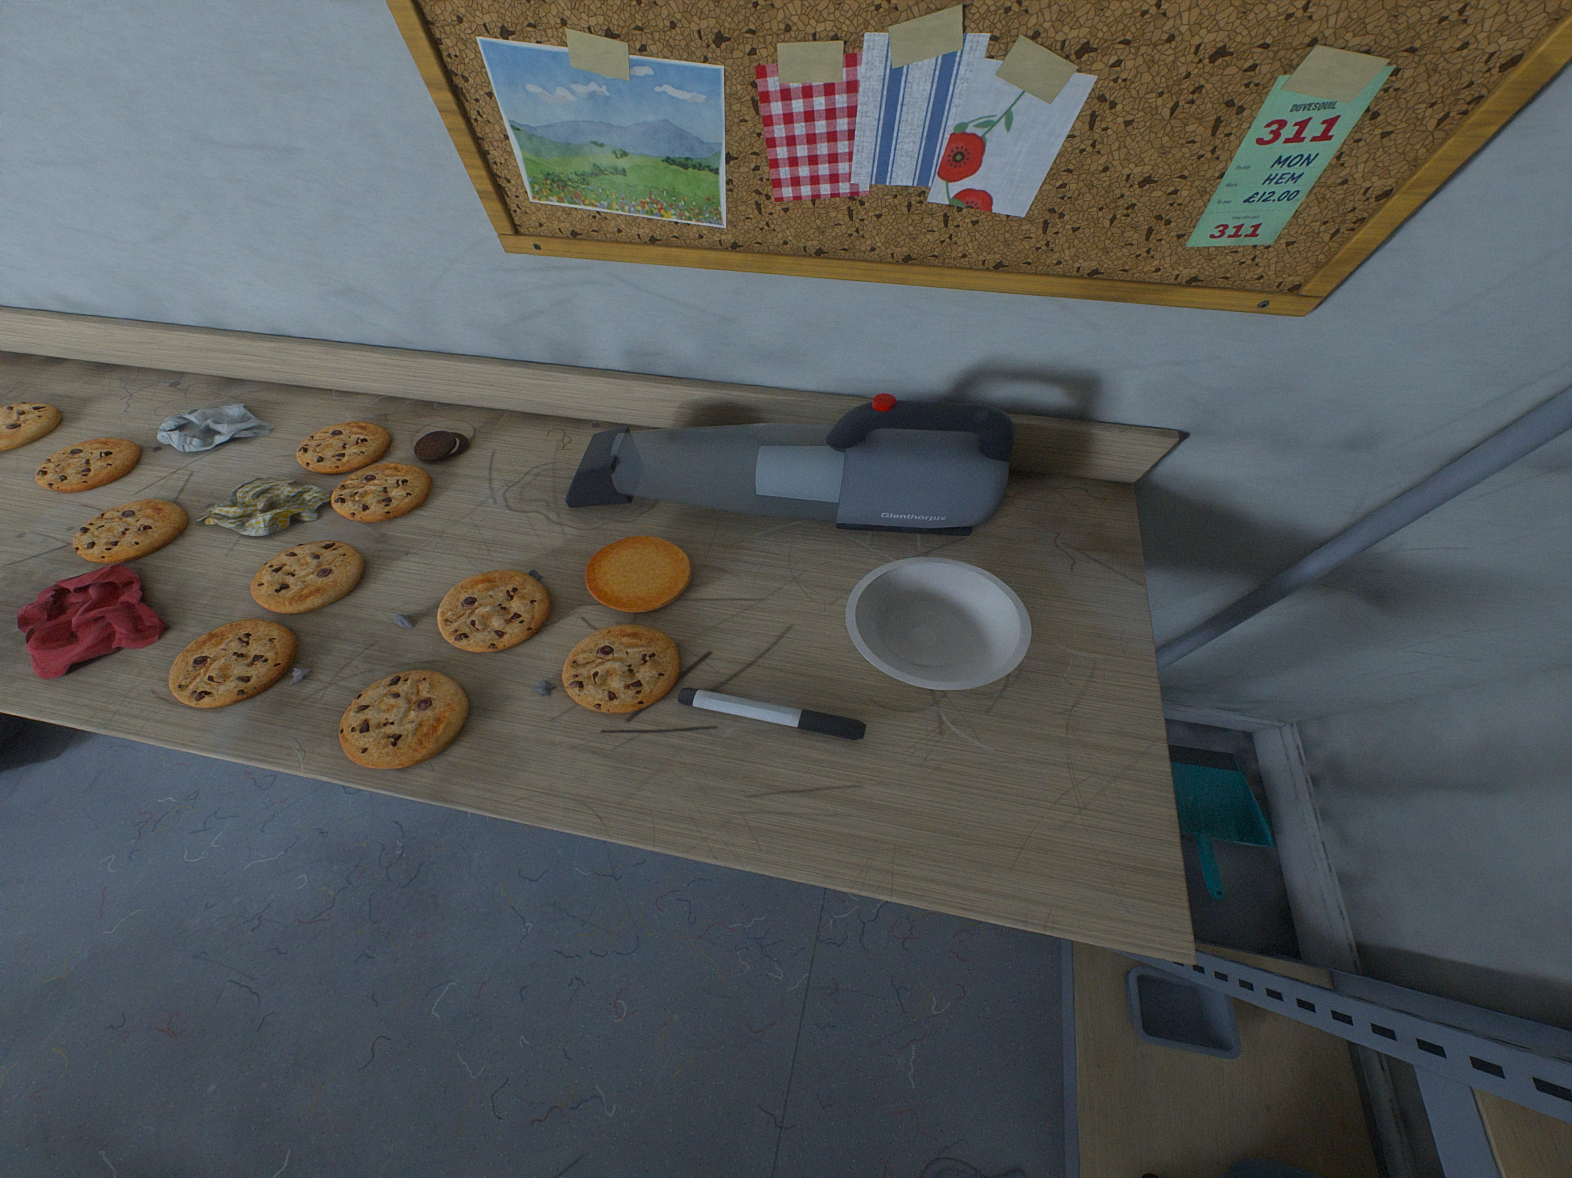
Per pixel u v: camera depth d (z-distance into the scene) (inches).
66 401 25.35
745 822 14.79
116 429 24.20
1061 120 11.75
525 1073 36.25
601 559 18.99
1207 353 16.46
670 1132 34.57
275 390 25.53
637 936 40.38
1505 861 29.62
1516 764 30.12
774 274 16.70
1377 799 36.75
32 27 14.18
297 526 20.89
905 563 17.08
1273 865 42.21
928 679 15.19
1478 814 31.24
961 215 13.89
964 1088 35.47
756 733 16.13
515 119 13.74
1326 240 12.93
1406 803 34.99
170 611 18.86
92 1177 33.91
